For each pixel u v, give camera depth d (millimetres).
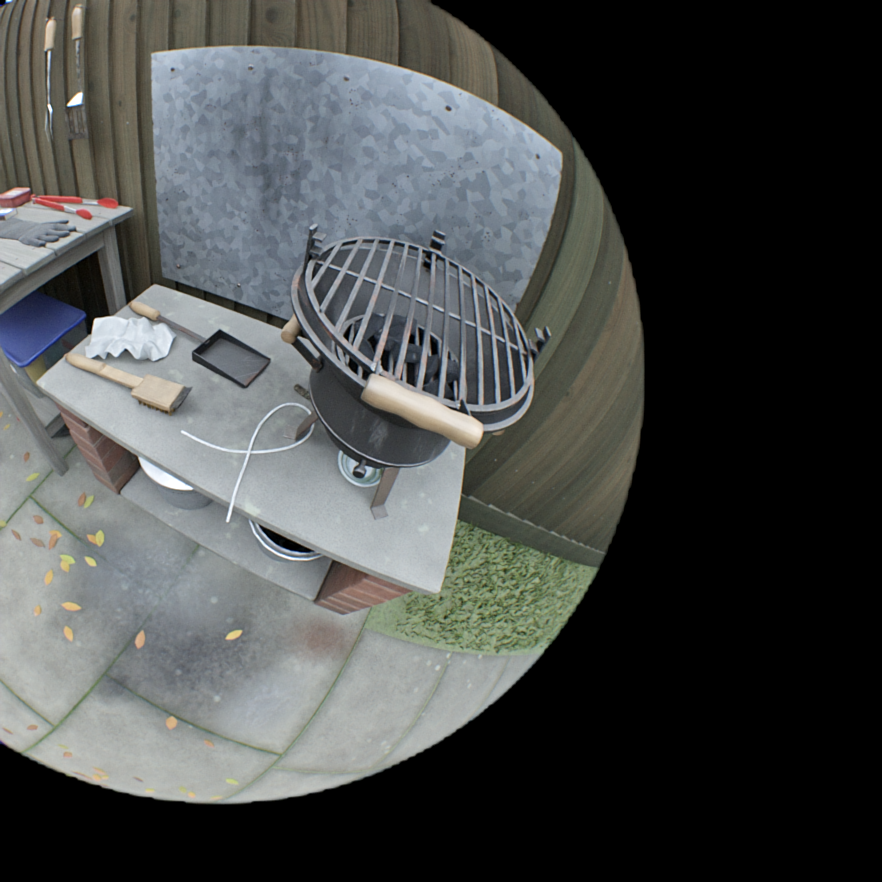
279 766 435
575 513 616
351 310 516
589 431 488
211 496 586
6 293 670
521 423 643
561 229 350
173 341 823
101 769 372
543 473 657
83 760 390
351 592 628
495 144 340
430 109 374
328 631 768
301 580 852
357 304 519
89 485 1081
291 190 624
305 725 554
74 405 685
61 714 529
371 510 538
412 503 542
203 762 460
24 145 922
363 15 305
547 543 751
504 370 372
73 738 465
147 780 366
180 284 1002
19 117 832
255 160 616
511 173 354
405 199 514
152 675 676
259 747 505
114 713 571
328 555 513
